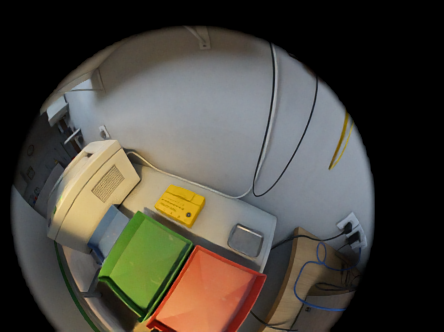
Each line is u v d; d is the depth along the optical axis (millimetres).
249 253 258
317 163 116
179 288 232
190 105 177
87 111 263
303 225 257
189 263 250
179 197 325
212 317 186
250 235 280
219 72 89
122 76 112
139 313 182
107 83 125
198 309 201
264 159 201
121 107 227
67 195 168
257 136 170
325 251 195
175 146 307
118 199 349
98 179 249
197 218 322
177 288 232
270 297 246
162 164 417
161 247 286
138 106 214
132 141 373
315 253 209
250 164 234
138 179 400
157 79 129
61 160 1491
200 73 102
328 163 93
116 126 323
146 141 341
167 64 89
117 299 758
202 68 90
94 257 282
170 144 308
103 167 249
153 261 269
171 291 208
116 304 726
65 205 168
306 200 195
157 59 74
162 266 261
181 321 186
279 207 278
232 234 274
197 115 193
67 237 185
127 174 343
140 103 203
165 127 258
